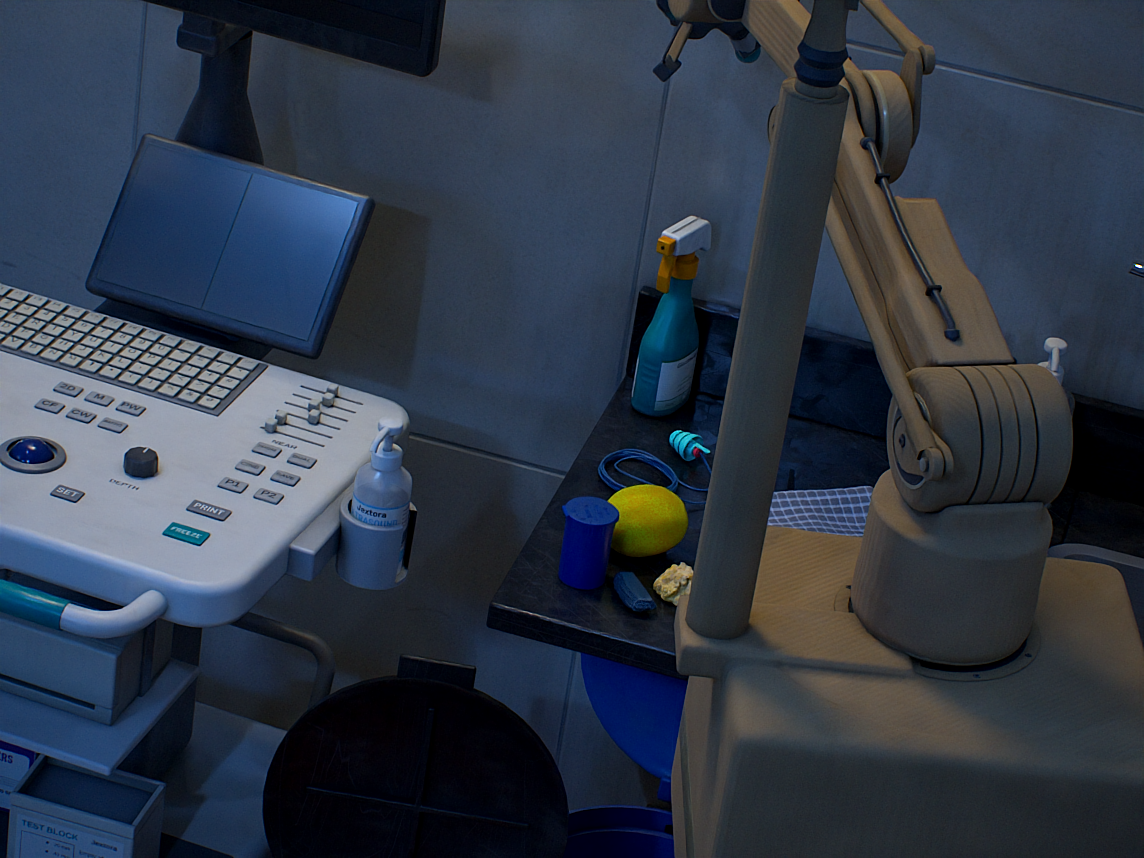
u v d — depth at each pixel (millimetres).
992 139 3519
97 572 3104
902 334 2730
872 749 2600
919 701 2666
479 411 3832
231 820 3675
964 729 2639
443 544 3926
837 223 2754
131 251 3513
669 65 3366
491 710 3428
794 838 2634
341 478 3286
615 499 3371
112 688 3413
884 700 2660
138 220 3521
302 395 3417
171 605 3091
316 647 3815
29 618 3053
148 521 3163
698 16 3165
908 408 2625
